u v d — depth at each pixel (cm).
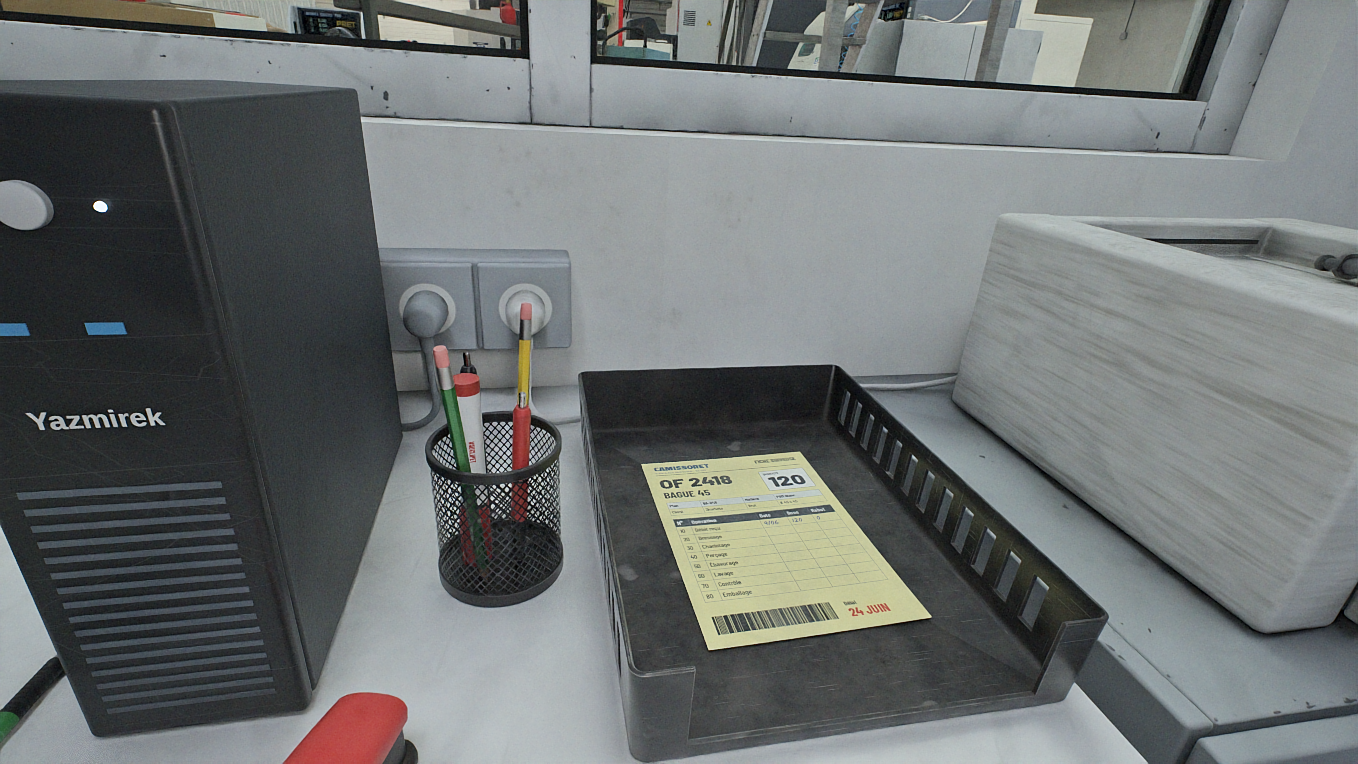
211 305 25.1
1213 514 44.8
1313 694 39.1
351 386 43.4
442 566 42.4
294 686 33.0
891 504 53.9
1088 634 34.6
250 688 32.5
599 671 37.5
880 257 74.2
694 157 65.6
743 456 59.7
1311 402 39.0
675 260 69.6
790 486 55.4
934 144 75.7
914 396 74.9
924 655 39.5
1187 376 46.2
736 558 46.5
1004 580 50.4
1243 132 84.1
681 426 63.8
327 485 37.8
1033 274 60.0
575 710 35.1
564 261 62.7
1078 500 56.8
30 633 38.0
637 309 71.1
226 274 26.3
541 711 35.0
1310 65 76.9
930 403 73.4
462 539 43.2
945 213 73.6
